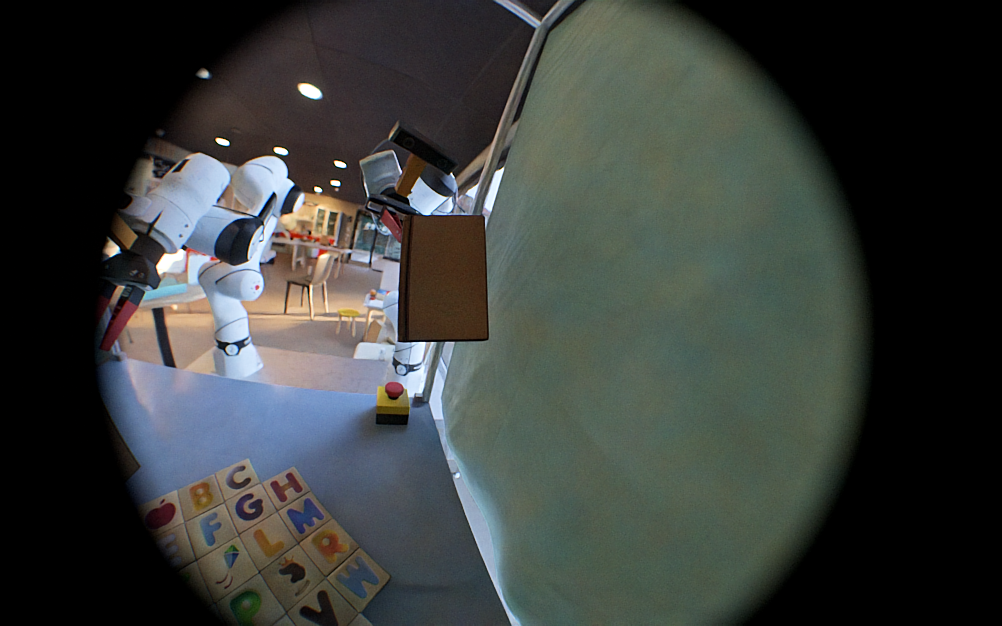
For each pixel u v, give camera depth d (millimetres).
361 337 2378
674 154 110
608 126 156
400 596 153
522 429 241
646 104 119
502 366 288
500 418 276
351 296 3782
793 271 53
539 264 244
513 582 173
